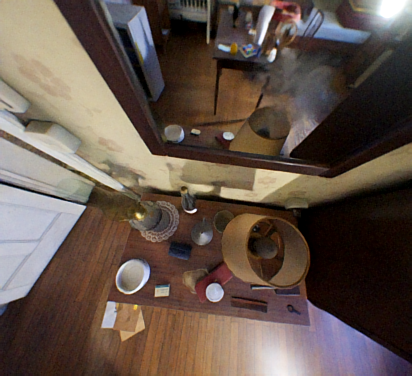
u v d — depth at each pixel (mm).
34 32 155
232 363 1089
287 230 382
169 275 539
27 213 1037
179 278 537
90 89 213
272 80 160
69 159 426
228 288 533
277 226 452
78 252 1326
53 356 1053
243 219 402
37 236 1141
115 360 1062
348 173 344
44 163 1095
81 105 245
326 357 1132
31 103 254
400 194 339
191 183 546
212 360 1090
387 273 344
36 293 1191
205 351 1108
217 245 590
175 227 609
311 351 1142
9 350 1053
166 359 1079
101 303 1188
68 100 237
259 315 506
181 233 601
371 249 383
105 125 287
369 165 305
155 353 1088
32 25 149
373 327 357
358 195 460
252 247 410
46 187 1121
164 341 1118
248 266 298
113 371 1039
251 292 532
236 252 338
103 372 1034
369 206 400
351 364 1124
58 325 1121
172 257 563
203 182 520
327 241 522
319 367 1107
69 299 1187
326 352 1144
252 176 424
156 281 529
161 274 539
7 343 1066
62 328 1115
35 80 210
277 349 1135
